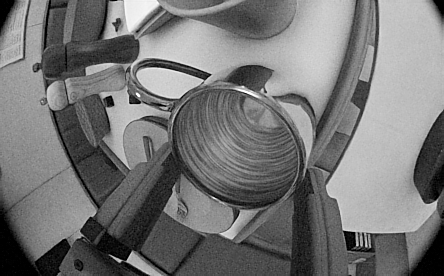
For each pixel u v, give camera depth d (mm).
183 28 166
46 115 538
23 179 300
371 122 120
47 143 573
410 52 61
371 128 122
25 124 355
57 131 613
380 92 104
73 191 665
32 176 405
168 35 179
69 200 587
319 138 120
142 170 70
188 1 84
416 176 77
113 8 213
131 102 239
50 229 297
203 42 162
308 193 69
